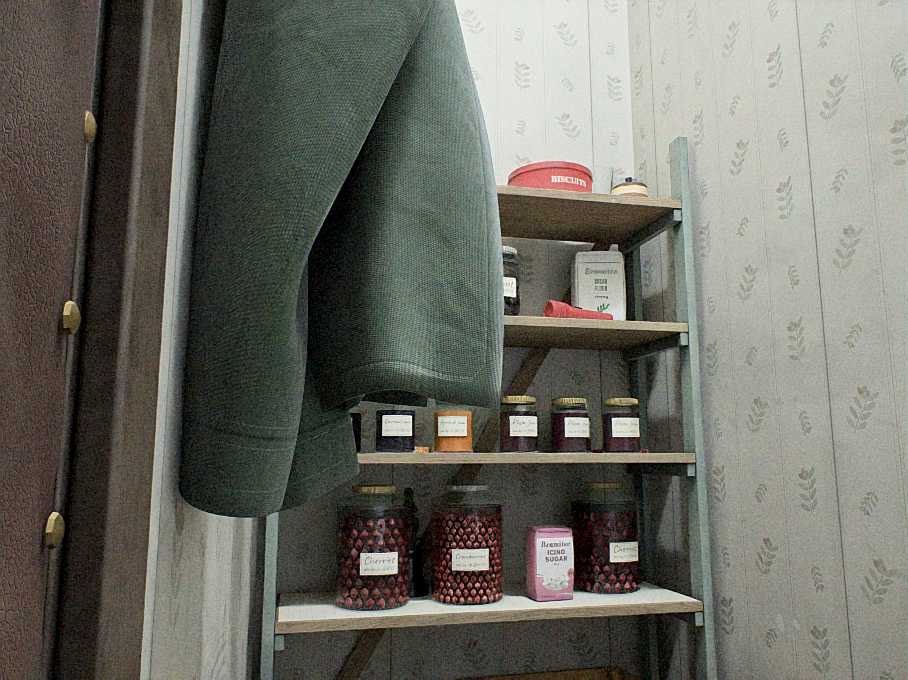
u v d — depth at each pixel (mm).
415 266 428
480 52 1886
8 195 149
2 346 143
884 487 1087
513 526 1710
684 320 1571
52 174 166
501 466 1726
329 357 429
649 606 1438
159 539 361
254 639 1546
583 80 1942
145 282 243
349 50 415
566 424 1523
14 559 155
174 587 415
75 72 182
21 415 160
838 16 1213
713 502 1522
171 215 363
